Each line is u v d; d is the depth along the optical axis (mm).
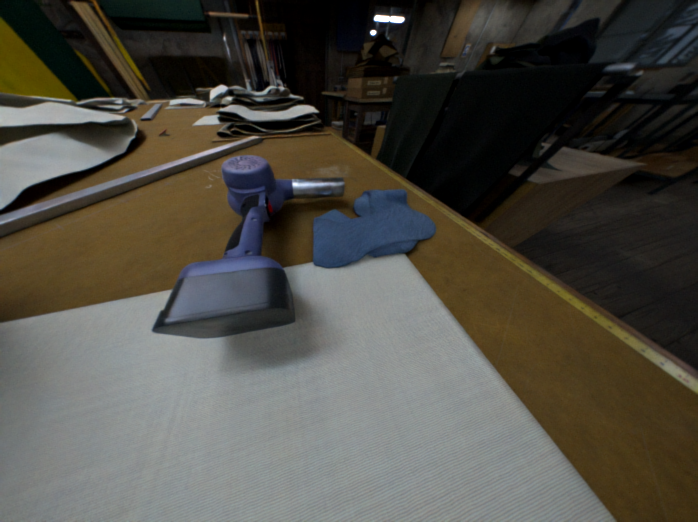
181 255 209
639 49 3091
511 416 105
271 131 678
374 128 2443
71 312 157
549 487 86
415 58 4236
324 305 159
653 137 2432
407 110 929
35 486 88
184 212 280
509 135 548
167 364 127
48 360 129
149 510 83
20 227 249
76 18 2647
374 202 270
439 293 168
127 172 414
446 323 146
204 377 121
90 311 157
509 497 85
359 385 117
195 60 3331
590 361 126
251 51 3436
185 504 84
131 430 103
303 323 147
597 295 982
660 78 1668
